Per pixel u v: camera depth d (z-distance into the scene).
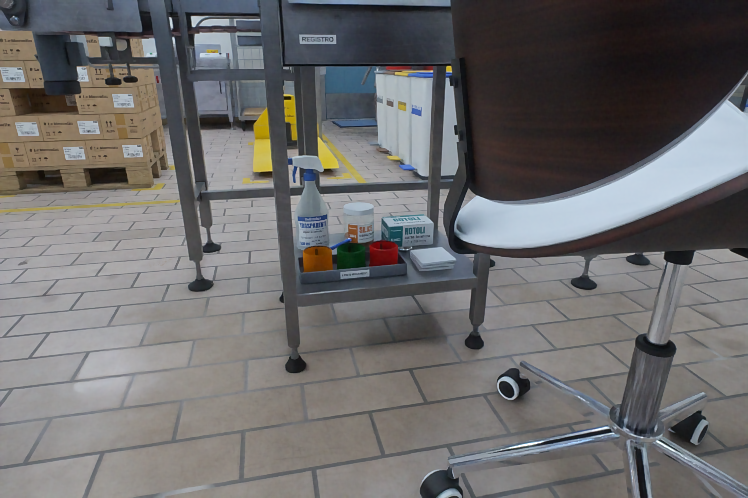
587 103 0.394
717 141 0.721
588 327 1.319
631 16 0.351
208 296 1.497
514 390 1.014
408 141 3.153
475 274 1.160
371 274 1.143
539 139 0.439
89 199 2.562
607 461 0.876
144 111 2.785
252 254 1.824
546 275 1.640
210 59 4.891
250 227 2.123
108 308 1.426
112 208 2.403
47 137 2.593
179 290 1.537
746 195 0.388
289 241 1.014
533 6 0.400
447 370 1.136
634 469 0.680
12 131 2.548
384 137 3.774
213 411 1.004
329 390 1.068
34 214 2.311
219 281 1.600
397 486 0.826
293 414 0.995
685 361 1.168
